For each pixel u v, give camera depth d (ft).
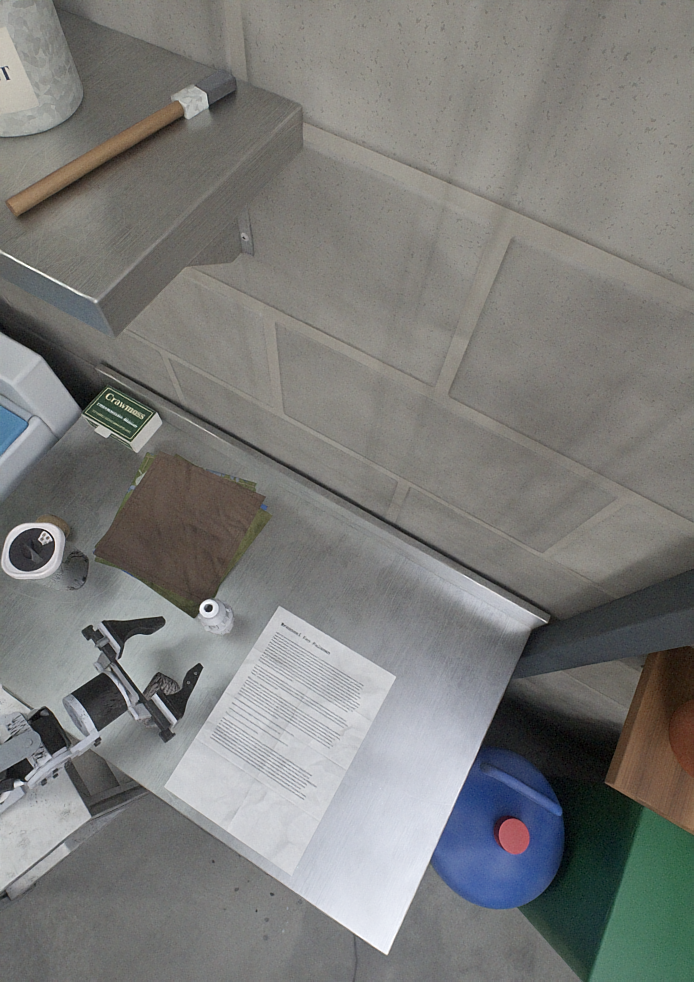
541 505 1.876
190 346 2.303
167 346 2.425
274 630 2.652
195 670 2.220
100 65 1.115
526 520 2.015
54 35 0.938
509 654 2.664
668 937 2.772
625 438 1.397
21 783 1.836
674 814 1.887
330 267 1.456
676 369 1.147
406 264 1.308
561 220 1.015
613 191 0.924
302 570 2.783
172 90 1.091
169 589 2.694
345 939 4.265
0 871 3.064
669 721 2.013
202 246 1.037
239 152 1.022
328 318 1.645
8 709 3.411
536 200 1.009
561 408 1.433
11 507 2.839
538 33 0.795
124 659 2.564
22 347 2.780
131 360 2.803
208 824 2.310
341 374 1.865
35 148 1.002
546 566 2.237
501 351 1.379
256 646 2.617
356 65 0.975
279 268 1.571
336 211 1.285
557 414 1.460
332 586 2.757
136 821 4.520
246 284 1.721
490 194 1.047
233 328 1.991
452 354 1.486
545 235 1.057
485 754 3.653
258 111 1.075
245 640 2.629
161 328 2.307
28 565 2.311
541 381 1.391
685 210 0.888
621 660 2.640
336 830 2.326
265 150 1.058
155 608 2.668
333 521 2.898
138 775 2.371
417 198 1.140
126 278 0.896
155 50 1.145
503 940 4.310
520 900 3.312
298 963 4.186
